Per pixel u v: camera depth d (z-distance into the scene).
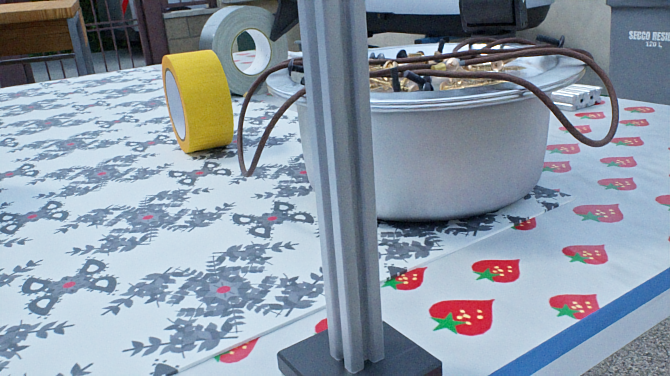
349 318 0.265
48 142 0.765
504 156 0.417
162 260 0.423
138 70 1.305
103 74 1.286
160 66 1.355
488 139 0.407
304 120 0.462
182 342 0.327
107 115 0.893
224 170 0.604
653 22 2.496
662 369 1.544
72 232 0.483
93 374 0.307
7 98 1.090
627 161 0.546
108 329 0.345
